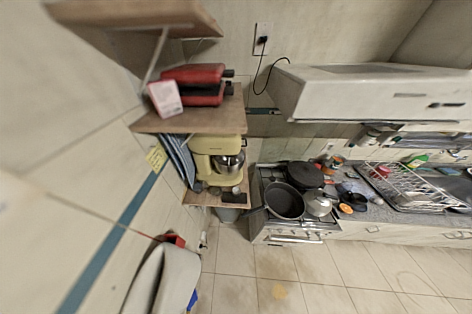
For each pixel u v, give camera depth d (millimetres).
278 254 1328
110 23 217
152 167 415
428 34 482
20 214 159
